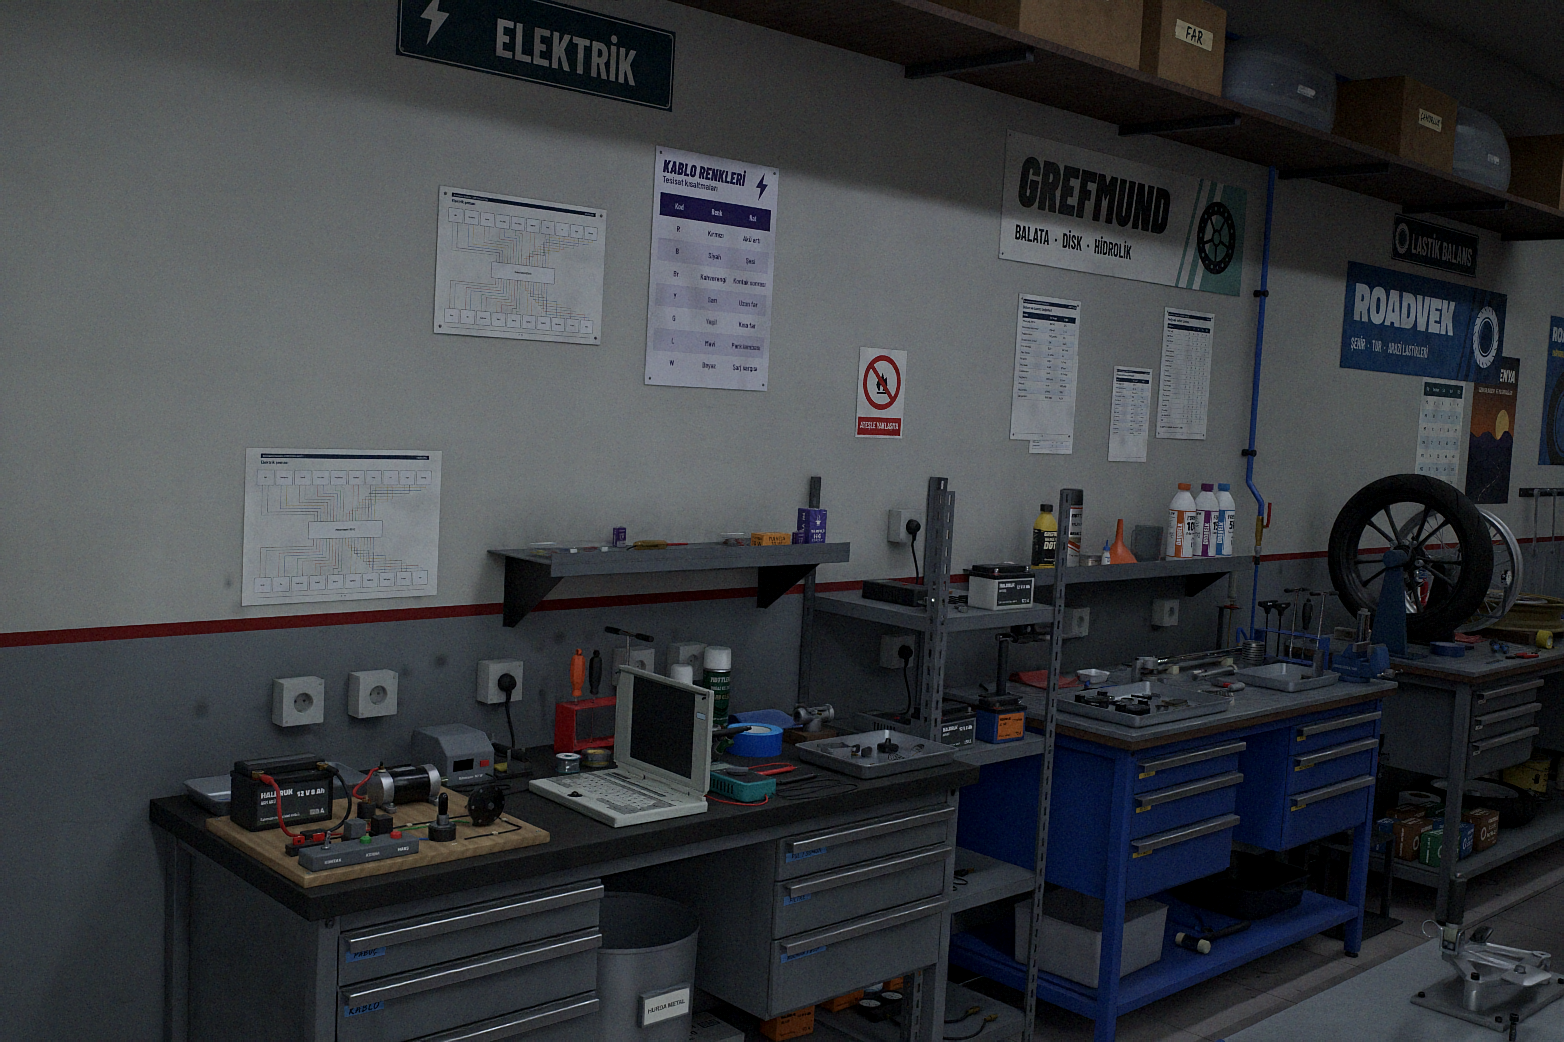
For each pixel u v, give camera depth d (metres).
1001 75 4.042
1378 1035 2.022
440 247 3.116
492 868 2.560
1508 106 6.578
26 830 2.667
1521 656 5.489
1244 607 5.430
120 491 2.726
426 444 3.140
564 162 3.305
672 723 3.002
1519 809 5.917
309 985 2.408
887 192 3.995
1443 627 5.336
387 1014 2.482
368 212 3.004
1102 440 4.748
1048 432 4.552
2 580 2.603
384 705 3.078
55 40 2.579
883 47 3.796
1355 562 5.604
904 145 4.022
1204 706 4.127
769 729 3.468
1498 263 6.648
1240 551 5.375
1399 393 6.106
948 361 4.221
